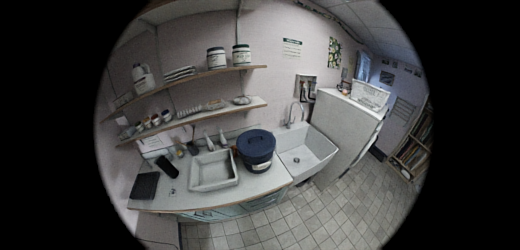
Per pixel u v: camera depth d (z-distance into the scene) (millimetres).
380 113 503
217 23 416
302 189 1287
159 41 302
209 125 832
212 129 864
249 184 598
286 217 962
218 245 605
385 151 1378
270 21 516
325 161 819
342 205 926
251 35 552
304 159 1121
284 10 472
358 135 627
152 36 249
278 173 664
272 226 873
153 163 628
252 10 415
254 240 716
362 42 871
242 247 628
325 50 806
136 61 268
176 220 667
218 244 616
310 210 994
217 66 471
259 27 528
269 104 954
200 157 640
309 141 1234
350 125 694
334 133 889
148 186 420
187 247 458
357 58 1006
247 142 602
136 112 437
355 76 1182
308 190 1257
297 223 872
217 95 724
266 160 576
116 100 218
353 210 799
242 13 423
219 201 484
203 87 645
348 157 747
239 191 553
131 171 401
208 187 487
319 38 704
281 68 790
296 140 1230
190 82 580
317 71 933
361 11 272
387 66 935
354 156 680
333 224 740
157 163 462
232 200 499
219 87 697
